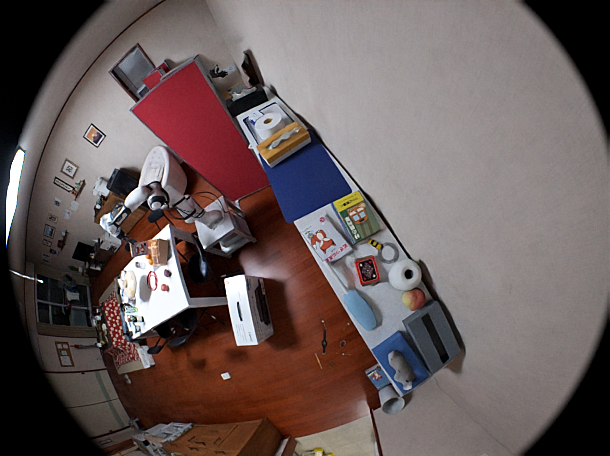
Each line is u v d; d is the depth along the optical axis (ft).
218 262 6.518
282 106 3.165
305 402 4.605
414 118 0.916
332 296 5.655
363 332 1.900
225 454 2.148
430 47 0.471
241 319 4.490
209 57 4.727
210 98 3.075
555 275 0.337
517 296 0.640
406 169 1.318
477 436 0.942
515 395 0.515
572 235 0.222
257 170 6.023
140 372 5.285
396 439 2.316
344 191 2.432
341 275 2.133
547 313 0.377
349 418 4.189
